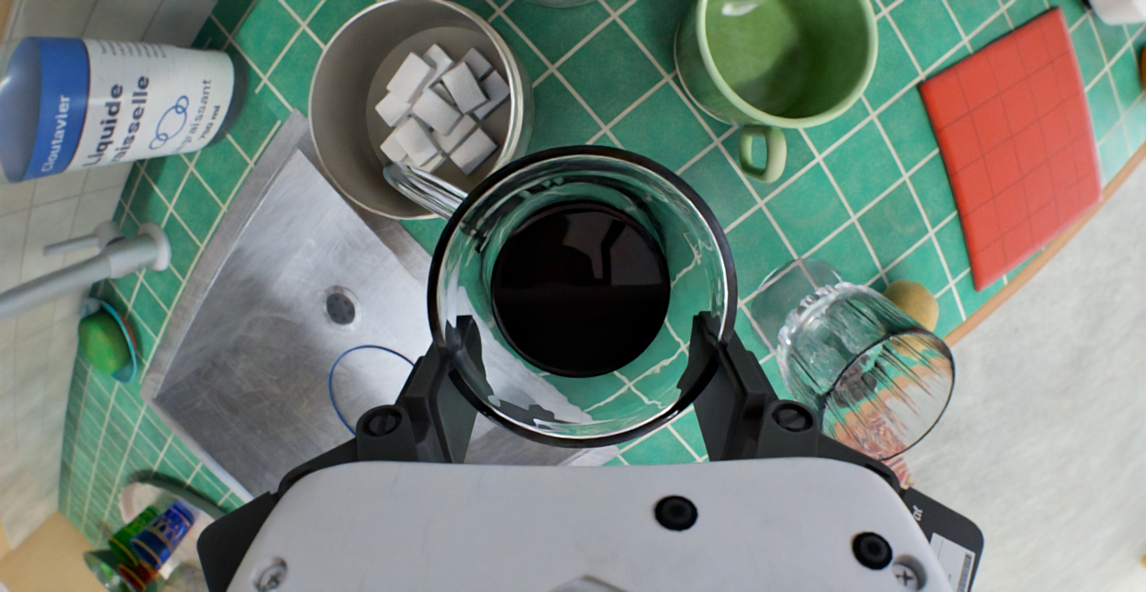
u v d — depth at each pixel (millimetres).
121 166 282
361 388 539
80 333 331
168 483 455
